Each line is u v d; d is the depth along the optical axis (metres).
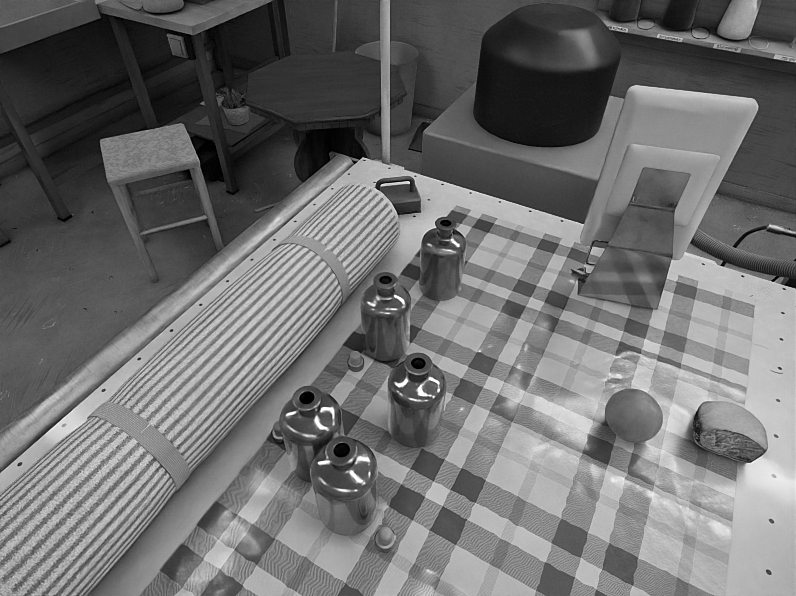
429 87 3.125
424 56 3.019
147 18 2.167
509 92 1.266
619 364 0.920
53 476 0.609
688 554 0.700
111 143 2.029
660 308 1.015
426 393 0.725
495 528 0.721
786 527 0.726
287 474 0.774
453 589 0.666
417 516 0.731
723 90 2.410
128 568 0.684
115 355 0.934
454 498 0.750
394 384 0.737
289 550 0.700
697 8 2.256
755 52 2.104
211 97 2.319
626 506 0.744
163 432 0.673
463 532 0.718
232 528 0.720
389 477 0.772
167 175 2.783
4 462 0.801
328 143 2.212
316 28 3.251
